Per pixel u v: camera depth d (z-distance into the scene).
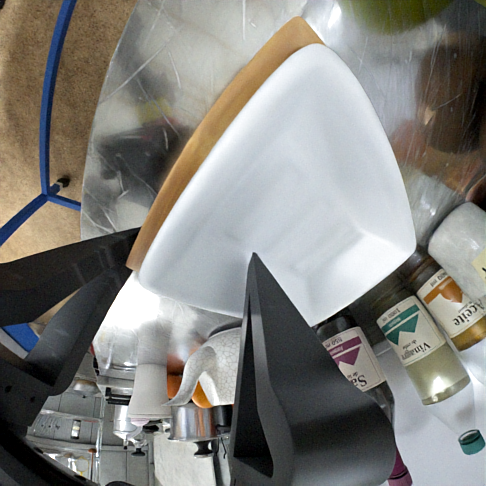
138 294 0.134
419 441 0.156
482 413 0.103
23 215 0.485
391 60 0.055
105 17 0.374
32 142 0.584
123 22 0.412
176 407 0.435
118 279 0.067
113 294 0.065
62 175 0.749
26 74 0.385
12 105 0.434
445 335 0.207
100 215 0.085
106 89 0.050
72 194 0.833
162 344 0.212
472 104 0.068
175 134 0.069
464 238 0.121
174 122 0.066
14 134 0.518
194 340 0.214
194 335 0.203
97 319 0.057
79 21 0.345
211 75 0.057
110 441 1.270
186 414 0.411
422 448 0.146
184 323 0.178
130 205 0.086
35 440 0.768
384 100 0.069
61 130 0.611
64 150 0.675
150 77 0.052
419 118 0.076
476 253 0.109
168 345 0.216
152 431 0.586
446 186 0.119
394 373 0.255
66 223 0.933
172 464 0.820
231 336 0.177
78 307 0.054
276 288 0.060
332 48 0.053
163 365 0.285
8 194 0.682
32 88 0.436
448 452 0.110
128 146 0.067
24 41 0.291
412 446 0.160
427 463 0.124
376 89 0.065
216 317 0.179
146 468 1.230
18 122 0.495
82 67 0.476
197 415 0.411
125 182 0.078
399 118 0.076
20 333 0.149
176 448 0.853
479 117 0.074
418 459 0.139
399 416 0.208
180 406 0.435
